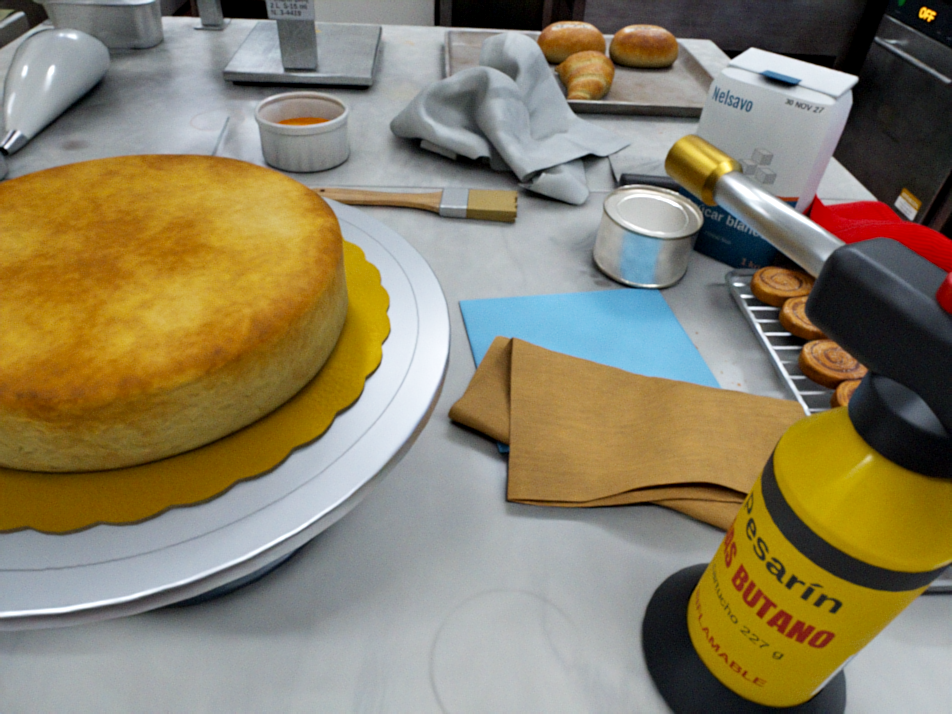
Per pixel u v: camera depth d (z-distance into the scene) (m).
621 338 0.514
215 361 0.237
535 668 0.321
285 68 0.869
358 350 0.305
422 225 0.628
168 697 0.300
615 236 0.549
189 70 0.905
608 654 0.328
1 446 0.232
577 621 0.340
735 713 0.291
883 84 2.078
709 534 0.385
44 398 0.218
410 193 0.652
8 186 0.316
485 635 0.332
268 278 0.270
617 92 0.931
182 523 0.234
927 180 1.893
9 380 0.220
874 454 0.209
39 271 0.264
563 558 0.367
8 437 0.228
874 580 0.216
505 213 0.634
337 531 0.372
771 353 0.475
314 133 0.664
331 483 0.251
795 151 0.517
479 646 0.327
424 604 0.342
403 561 0.360
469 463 0.414
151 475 0.246
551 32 0.985
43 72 0.726
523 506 0.392
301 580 0.348
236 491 0.246
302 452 0.262
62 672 0.305
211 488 0.243
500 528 0.380
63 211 0.303
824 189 0.740
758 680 0.278
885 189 2.072
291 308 0.259
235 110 0.809
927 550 0.206
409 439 0.273
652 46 0.990
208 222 0.299
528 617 0.340
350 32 1.004
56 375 0.223
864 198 0.729
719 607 0.281
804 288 0.520
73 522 0.229
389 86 0.900
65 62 0.751
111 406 0.224
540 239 0.621
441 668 0.318
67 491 0.238
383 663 0.318
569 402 0.441
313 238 0.296
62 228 0.291
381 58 0.987
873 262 0.203
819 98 0.497
